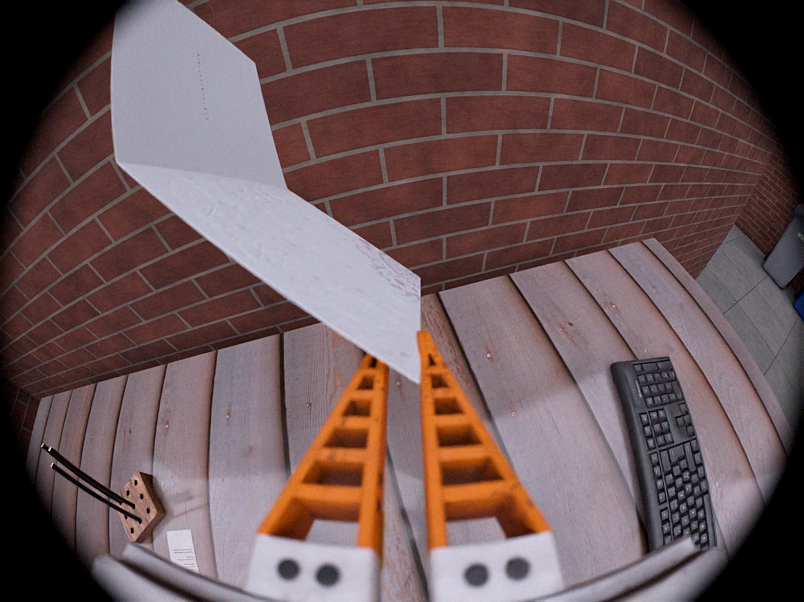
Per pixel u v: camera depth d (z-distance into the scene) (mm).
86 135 216
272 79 293
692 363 346
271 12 218
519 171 516
